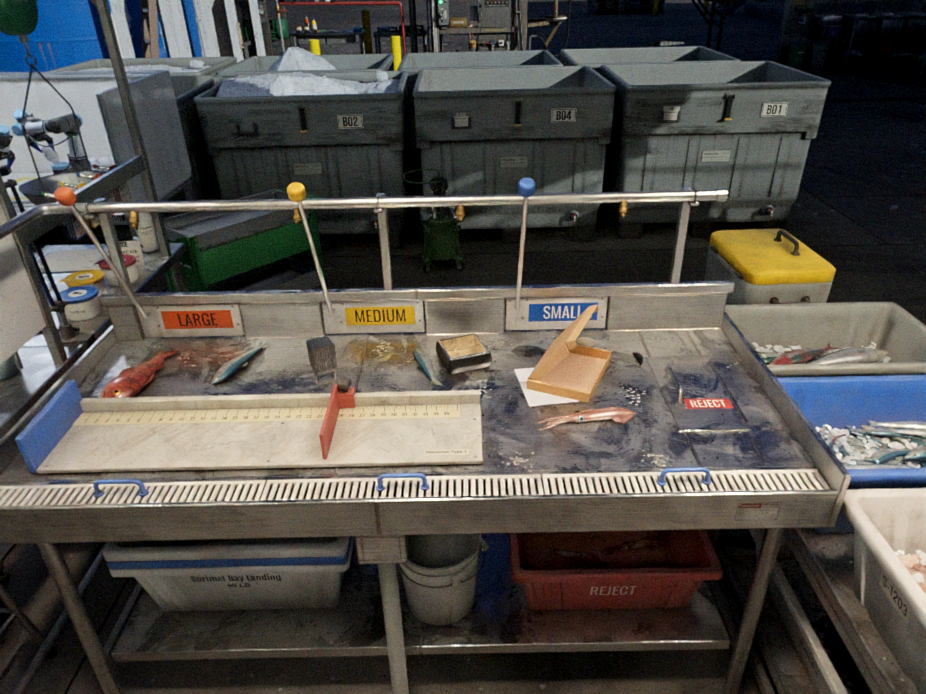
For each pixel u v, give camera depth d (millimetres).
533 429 1593
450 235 4555
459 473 1466
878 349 2113
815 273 2309
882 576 1356
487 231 5347
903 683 1323
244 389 1762
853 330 2235
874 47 12669
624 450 1521
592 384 1745
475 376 1794
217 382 1775
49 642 1876
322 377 1804
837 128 8252
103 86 4065
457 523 1408
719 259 2568
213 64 6486
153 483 1454
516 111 4548
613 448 1528
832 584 1495
